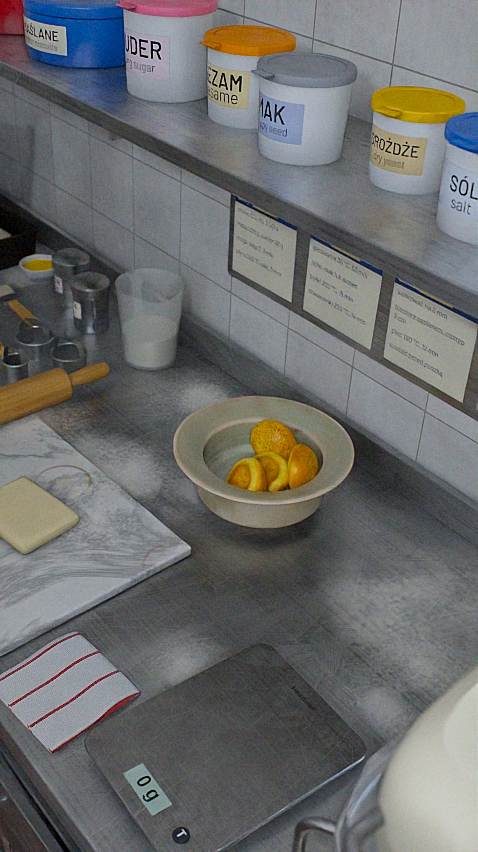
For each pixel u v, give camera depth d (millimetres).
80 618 1233
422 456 1431
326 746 1065
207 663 1182
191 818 985
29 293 1957
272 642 1216
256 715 1095
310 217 1027
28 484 1392
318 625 1243
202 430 1434
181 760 1041
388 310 1379
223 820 985
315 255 1460
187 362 1765
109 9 1399
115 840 985
